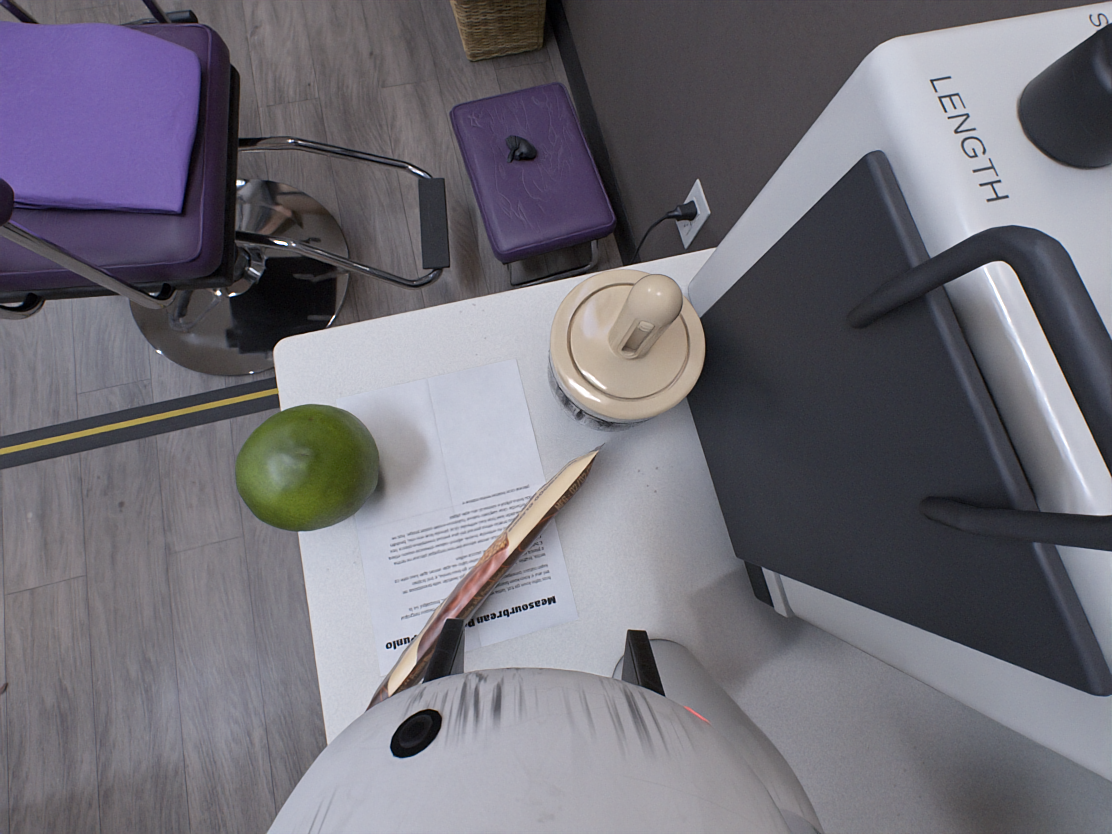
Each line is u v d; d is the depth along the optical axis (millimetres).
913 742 259
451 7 1318
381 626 256
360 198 1182
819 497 167
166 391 1058
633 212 1052
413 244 1165
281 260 1097
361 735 56
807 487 173
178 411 1040
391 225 1172
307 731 937
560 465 280
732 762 57
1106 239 103
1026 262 77
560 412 286
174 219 657
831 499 160
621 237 1173
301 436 206
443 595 261
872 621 165
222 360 1061
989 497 104
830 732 258
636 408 204
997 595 107
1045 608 97
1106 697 96
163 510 1006
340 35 1278
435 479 273
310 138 1209
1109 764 99
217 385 1067
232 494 1021
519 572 265
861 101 120
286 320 1082
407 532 266
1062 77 99
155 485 1016
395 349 289
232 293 1062
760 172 570
